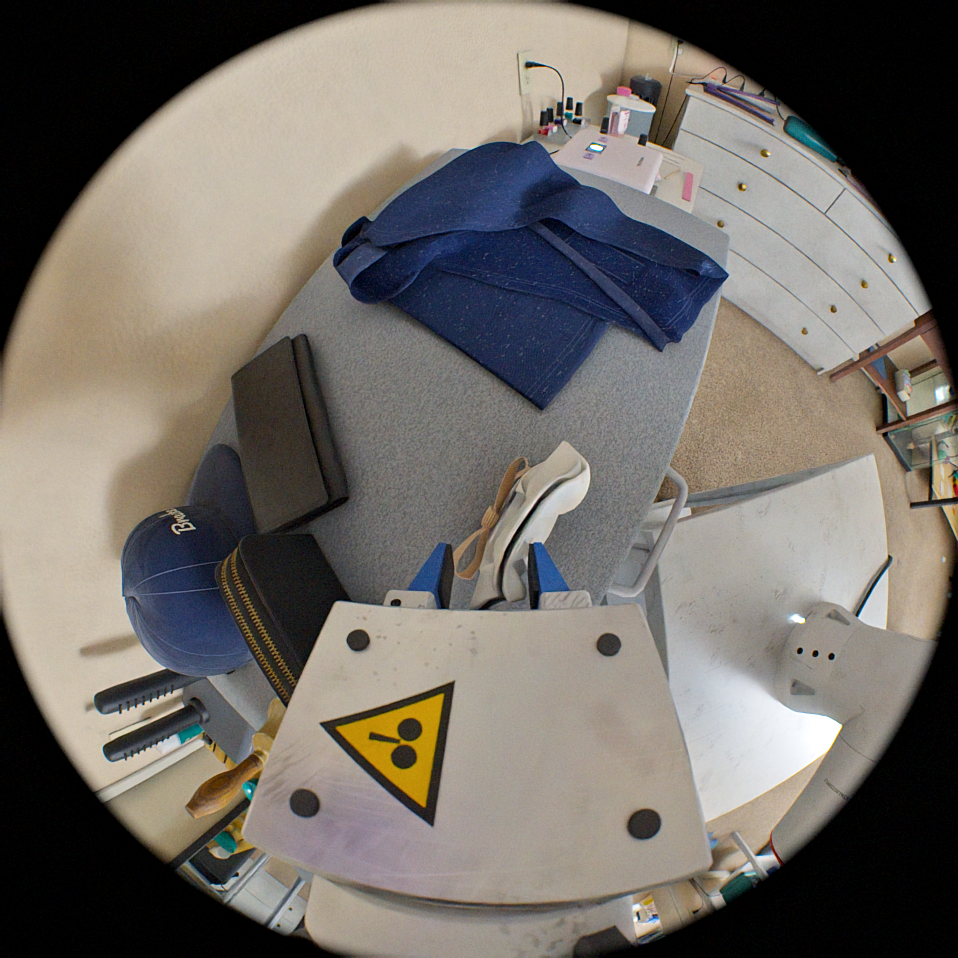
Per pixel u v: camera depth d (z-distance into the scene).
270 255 0.270
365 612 0.076
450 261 0.272
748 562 0.244
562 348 0.246
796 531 0.237
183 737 0.317
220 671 0.215
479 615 0.075
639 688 0.052
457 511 0.247
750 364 1.011
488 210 0.236
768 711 0.209
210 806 0.096
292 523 0.241
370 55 0.133
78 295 0.096
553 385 0.242
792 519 0.240
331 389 0.278
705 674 0.235
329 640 0.068
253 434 0.252
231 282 0.247
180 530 0.197
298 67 0.101
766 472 0.950
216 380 0.303
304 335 0.271
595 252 0.255
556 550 0.233
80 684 0.161
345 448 0.267
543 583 0.105
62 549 0.150
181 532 0.197
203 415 0.308
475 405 0.256
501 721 0.050
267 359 0.261
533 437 0.247
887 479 0.789
